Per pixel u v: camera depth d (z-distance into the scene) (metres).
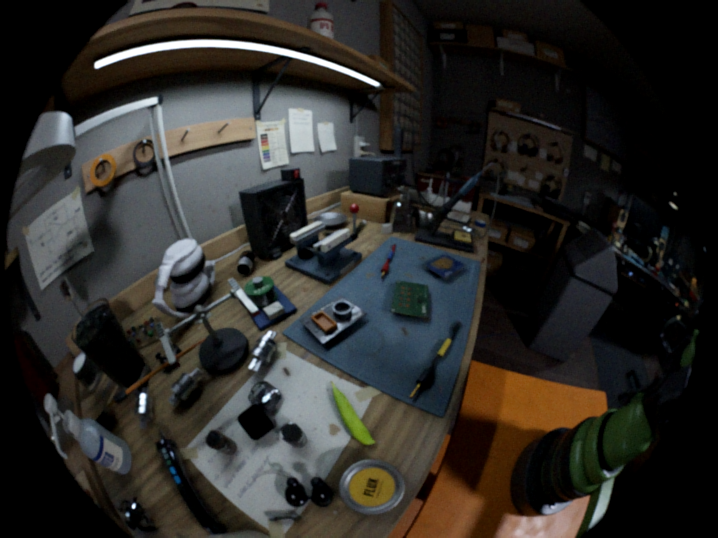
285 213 0.499
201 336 0.286
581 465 0.069
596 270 0.634
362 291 0.387
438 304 0.355
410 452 0.165
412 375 0.245
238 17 0.126
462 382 0.232
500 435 0.246
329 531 0.090
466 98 1.388
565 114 0.897
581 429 0.116
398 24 0.650
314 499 0.114
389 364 0.261
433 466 0.611
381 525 0.097
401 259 0.481
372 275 0.429
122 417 0.125
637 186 0.573
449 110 1.540
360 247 0.536
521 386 0.319
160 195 0.328
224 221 0.501
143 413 0.135
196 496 0.082
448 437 0.718
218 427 0.172
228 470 0.131
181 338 0.275
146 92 0.186
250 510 0.097
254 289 0.334
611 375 0.649
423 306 0.334
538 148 1.176
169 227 0.371
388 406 0.214
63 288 0.106
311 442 0.176
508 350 1.100
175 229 0.386
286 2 0.276
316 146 0.689
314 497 0.116
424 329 0.309
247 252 0.446
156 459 0.105
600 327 1.054
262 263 0.474
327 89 0.612
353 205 0.429
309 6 0.338
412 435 0.182
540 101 0.993
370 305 0.356
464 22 0.847
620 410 0.067
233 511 0.090
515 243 1.498
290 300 0.370
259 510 0.100
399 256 0.493
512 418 0.267
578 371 0.816
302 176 0.689
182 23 0.076
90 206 0.179
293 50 0.285
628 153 0.538
